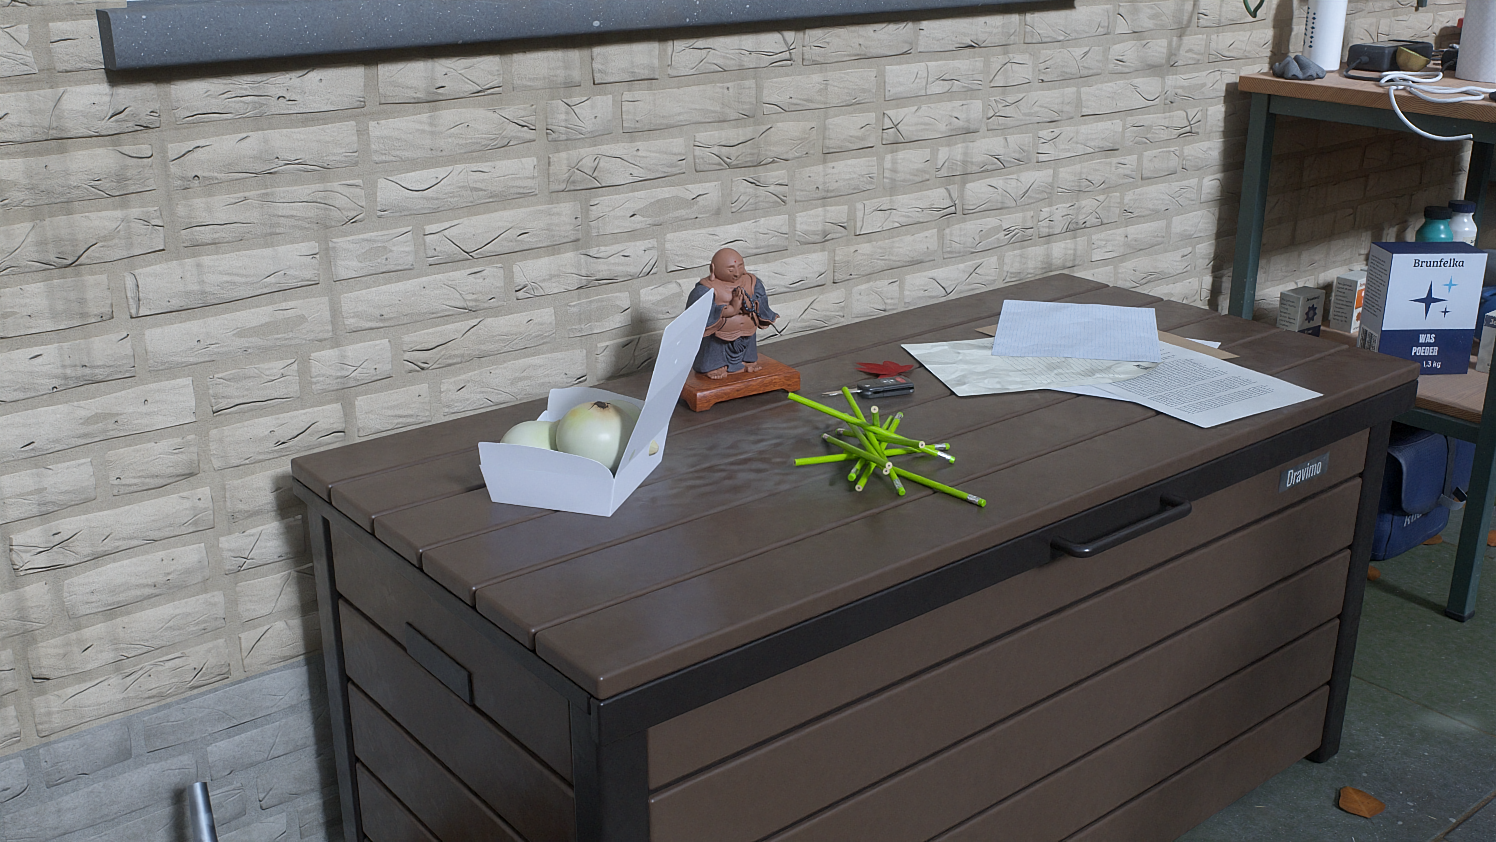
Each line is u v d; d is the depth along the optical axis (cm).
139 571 158.9
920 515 144.8
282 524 168.1
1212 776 189.7
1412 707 224.4
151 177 148.8
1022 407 174.3
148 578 159.9
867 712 141.4
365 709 162.0
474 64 168.1
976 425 168.8
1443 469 268.7
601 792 122.0
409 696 151.1
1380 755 212.1
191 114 149.7
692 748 127.5
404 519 143.6
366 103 161.4
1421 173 315.7
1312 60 260.9
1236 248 268.7
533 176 177.1
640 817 125.1
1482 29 249.5
